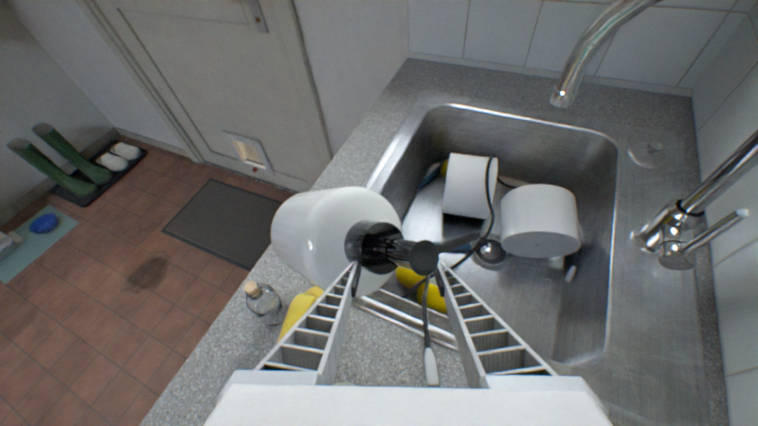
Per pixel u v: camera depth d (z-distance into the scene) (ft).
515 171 2.586
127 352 4.623
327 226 0.659
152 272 5.393
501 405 0.212
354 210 0.680
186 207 6.169
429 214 2.536
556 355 1.802
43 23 5.553
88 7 4.526
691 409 1.200
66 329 4.946
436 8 2.573
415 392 0.226
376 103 2.550
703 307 1.410
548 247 2.037
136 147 7.279
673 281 1.481
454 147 2.689
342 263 0.662
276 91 4.222
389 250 0.558
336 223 0.662
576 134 2.165
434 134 2.617
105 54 5.413
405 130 2.308
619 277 1.518
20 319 5.141
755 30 1.735
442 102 2.455
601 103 2.265
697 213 1.368
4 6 5.659
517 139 2.384
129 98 6.257
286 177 5.861
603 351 1.352
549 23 2.315
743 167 1.158
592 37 1.068
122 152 7.160
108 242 5.892
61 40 5.722
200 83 4.916
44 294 5.372
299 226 0.697
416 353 1.426
